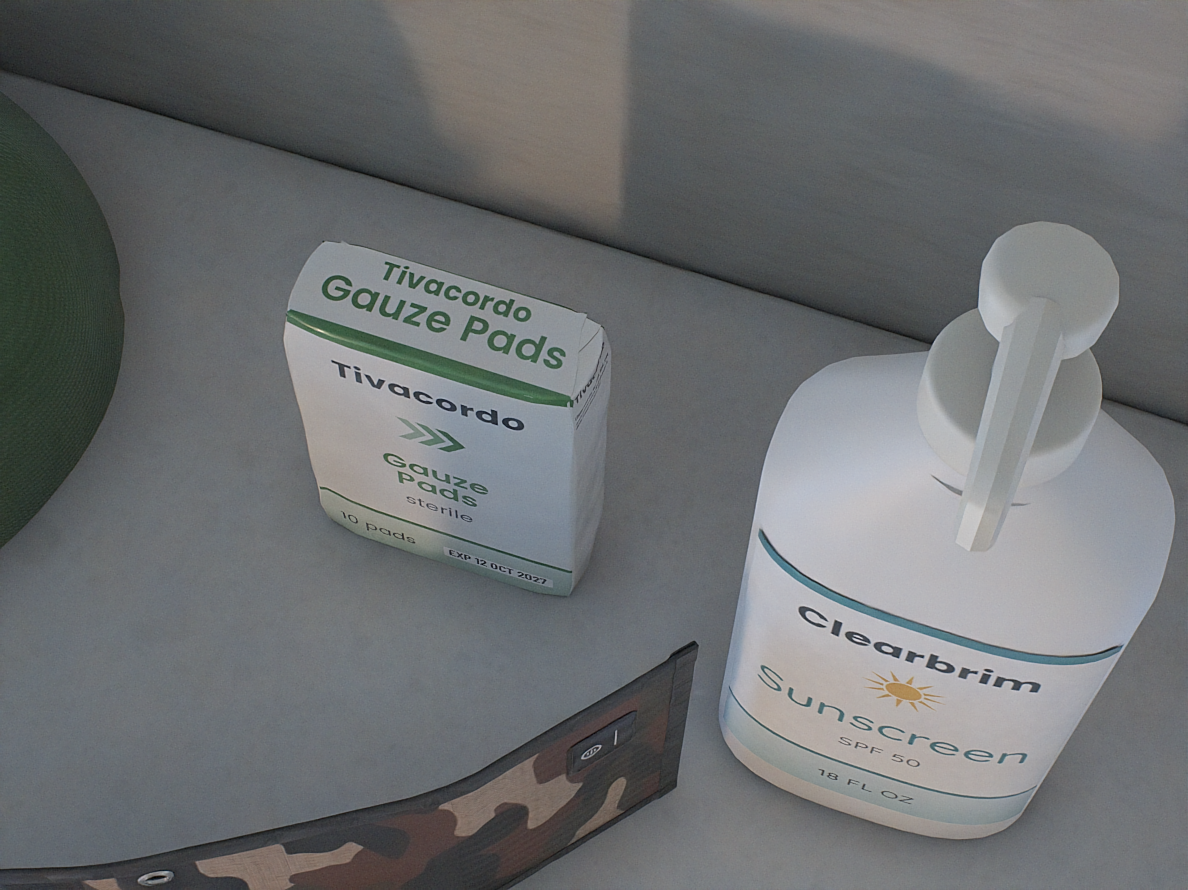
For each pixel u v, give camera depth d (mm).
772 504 411
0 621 544
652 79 534
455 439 488
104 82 623
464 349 464
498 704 536
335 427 505
